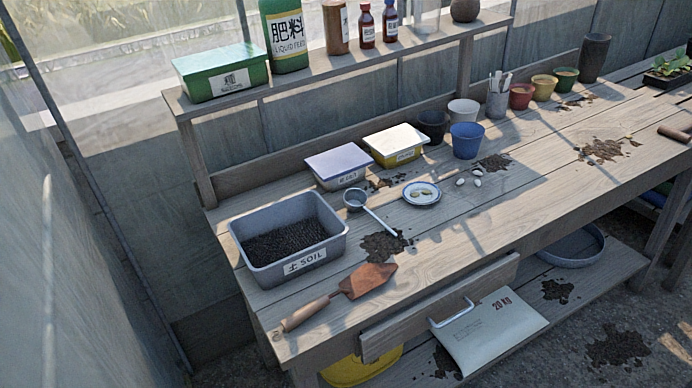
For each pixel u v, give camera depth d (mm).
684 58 1800
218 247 1610
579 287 1699
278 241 1140
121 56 5065
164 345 1718
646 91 1819
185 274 1598
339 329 926
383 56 1149
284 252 1114
